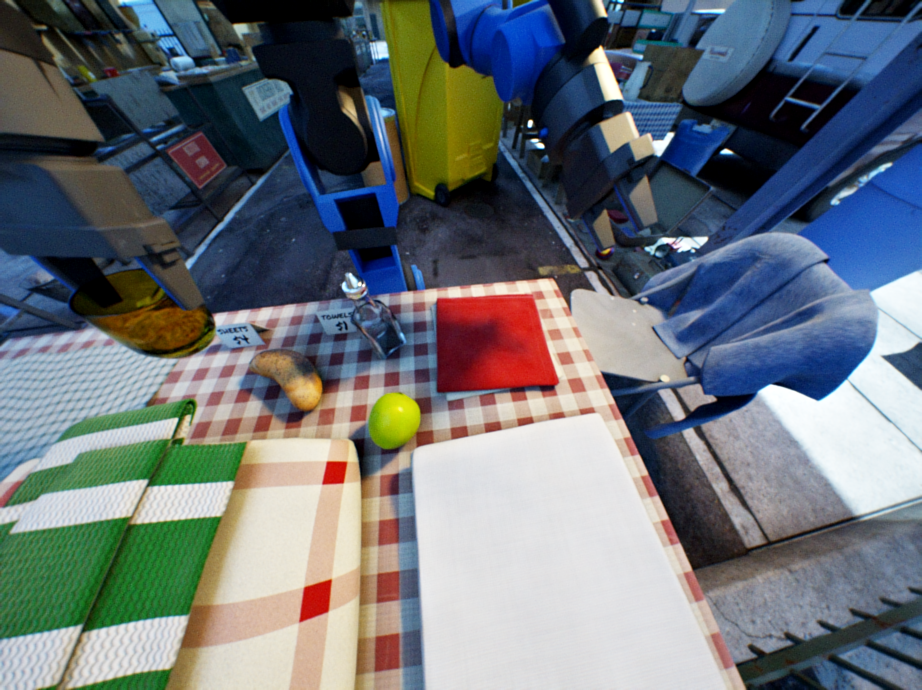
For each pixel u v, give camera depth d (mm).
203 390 335
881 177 814
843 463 881
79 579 130
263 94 2596
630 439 294
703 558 736
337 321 377
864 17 1211
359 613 207
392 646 195
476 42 311
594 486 250
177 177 1657
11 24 104
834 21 1322
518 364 349
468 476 252
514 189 2265
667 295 766
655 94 1413
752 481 859
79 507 150
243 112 2290
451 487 248
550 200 2140
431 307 417
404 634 200
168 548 154
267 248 1758
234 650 143
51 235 143
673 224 1642
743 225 1338
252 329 360
